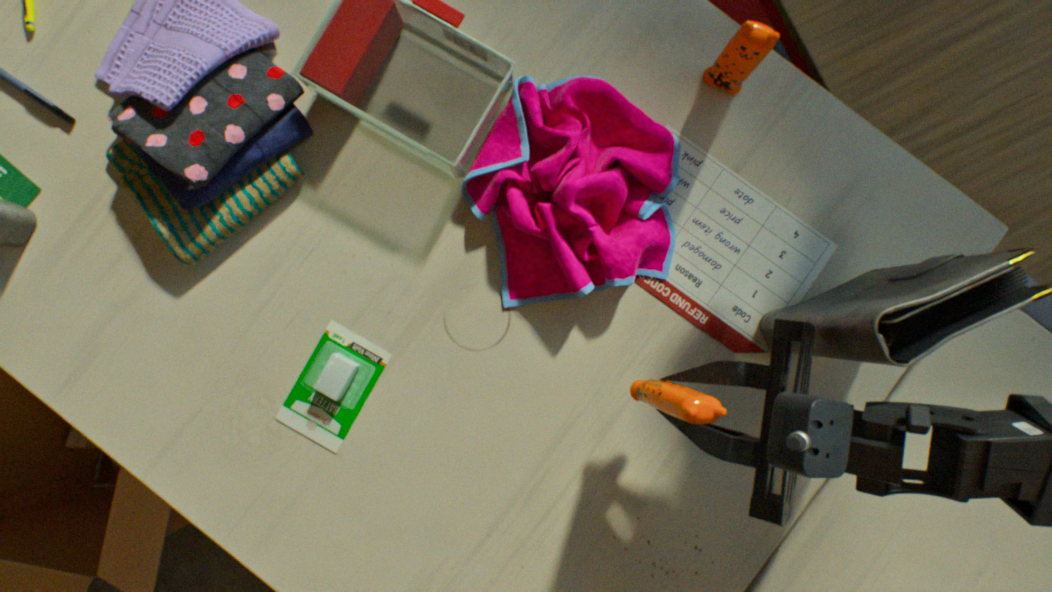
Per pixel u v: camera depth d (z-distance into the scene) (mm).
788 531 584
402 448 580
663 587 573
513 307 587
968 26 739
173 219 565
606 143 590
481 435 580
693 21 602
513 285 585
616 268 551
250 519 576
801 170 595
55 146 594
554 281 586
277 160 575
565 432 581
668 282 587
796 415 353
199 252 569
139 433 580
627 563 574
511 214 555
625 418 582
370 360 583
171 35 581
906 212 593
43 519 1204
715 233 590
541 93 578
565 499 577
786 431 356
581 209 544
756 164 595
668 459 580
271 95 559
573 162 551
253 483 578
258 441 580
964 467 379
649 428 581
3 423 1137
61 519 1219
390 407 582
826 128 597
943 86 735
